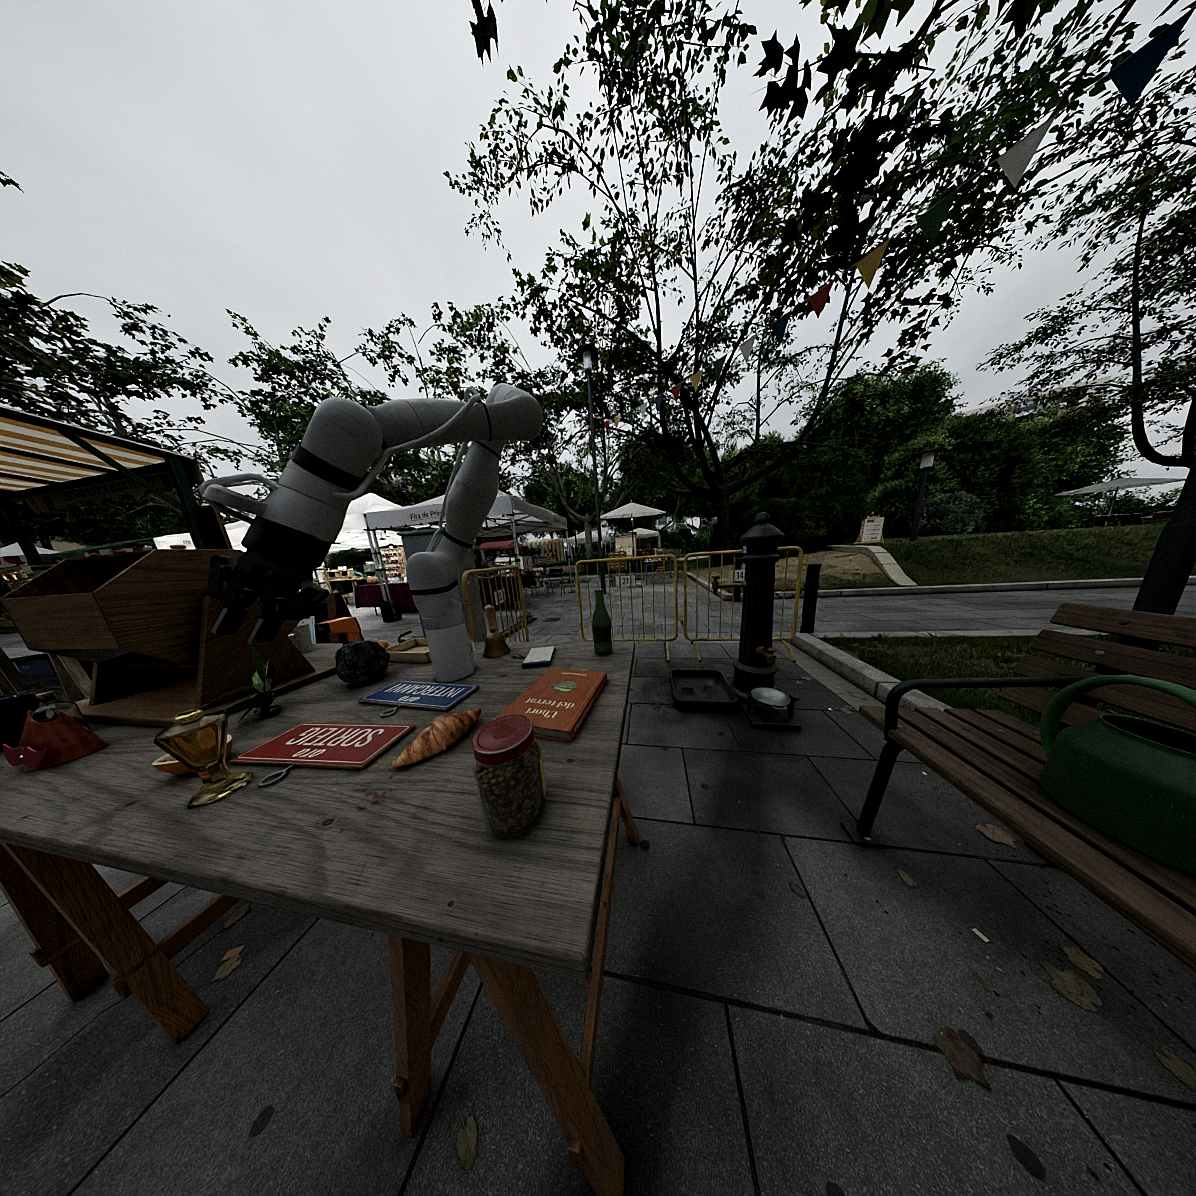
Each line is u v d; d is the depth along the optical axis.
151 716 0.543
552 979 0.645
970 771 0.641
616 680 0.599
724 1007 0.589
